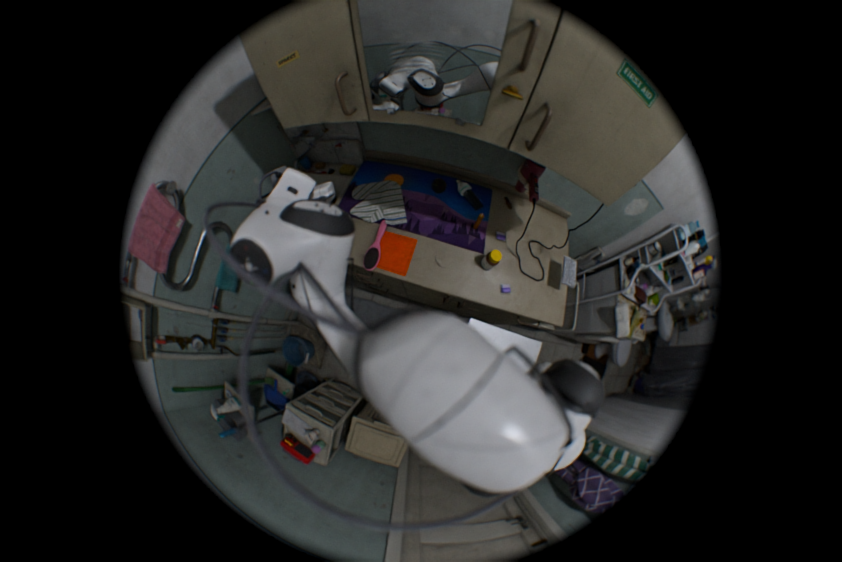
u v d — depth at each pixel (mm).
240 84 225
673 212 251
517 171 707
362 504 398
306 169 974
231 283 665
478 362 108
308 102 258
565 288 727
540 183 714
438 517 409
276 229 176
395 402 101
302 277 215
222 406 376
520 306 707
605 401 1084
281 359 1339
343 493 439
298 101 250
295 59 129
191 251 406
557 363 168
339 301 282
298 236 192
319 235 207
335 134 751
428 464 996
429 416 90
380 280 1039
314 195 313
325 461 612
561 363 161
